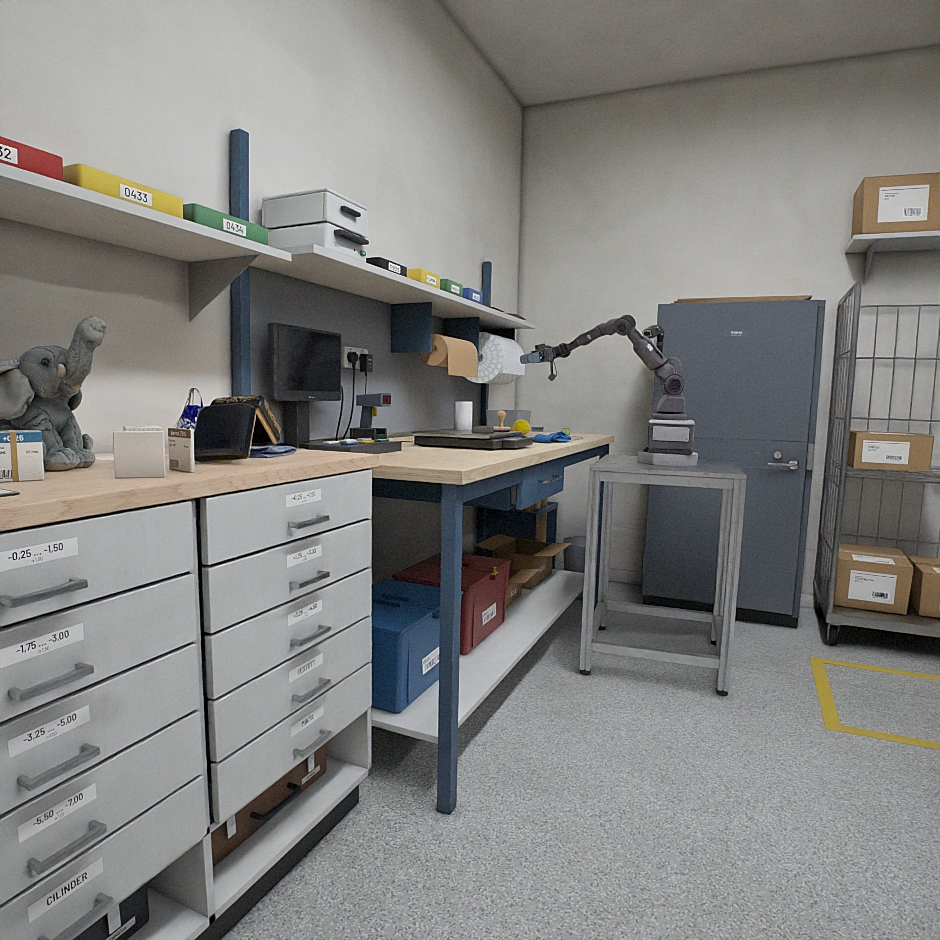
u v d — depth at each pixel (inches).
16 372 40.83
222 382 67.18
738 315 113.06
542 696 88.40
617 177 136.64
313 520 48.85
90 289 52.69
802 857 56.65
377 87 89.45
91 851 33.91
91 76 50.96
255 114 68.38
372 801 64.27
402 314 95.51
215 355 66.01
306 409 75.95
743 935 47.98
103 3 51.21
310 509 50.14
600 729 79.63
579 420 145.77
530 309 147.93
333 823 60.00
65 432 43.39
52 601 31.26
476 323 110.01
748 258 127.56
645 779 68.97
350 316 86.68
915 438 102.58
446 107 109.18
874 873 54.43
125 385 56.51
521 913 50.17
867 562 107.03
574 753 74.04
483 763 71.65
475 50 118.20
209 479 40.25
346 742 63.01
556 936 47.93
